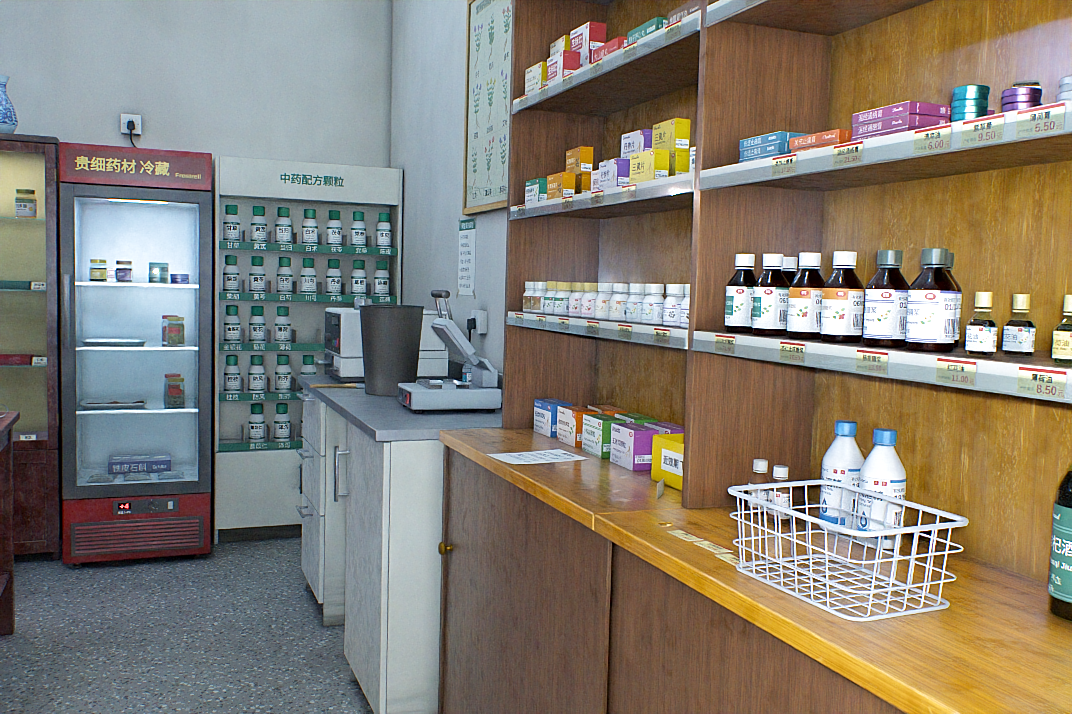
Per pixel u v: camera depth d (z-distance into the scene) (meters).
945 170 1.402
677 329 1.709
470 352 2.848
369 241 4.759
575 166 2.290
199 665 3.104
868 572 1.320
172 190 4.073
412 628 2.551
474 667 2.299
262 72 4.723
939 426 1.481
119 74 4.495
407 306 3.393
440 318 2.935
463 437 2.395
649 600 1.513
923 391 1.511
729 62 1.642
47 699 2.831
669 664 1.455
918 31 1.521
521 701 2.006
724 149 1.652
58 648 3.215
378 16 4.905
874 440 1.468
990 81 1.391
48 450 4.128
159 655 3.177
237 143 4.707
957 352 1.210
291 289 4.585
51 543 4.161
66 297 3.903
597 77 2.099
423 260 4.364
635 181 1.904
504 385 2.547
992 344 1.108
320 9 4.799
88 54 4.442
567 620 1.782
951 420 1.459
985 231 1.399
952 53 1.457
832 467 1.534
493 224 3.464
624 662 1.594
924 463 1.510
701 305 1.660
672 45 1.806
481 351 3.593
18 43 4.337
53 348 4.104
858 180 1.553
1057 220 1.288
